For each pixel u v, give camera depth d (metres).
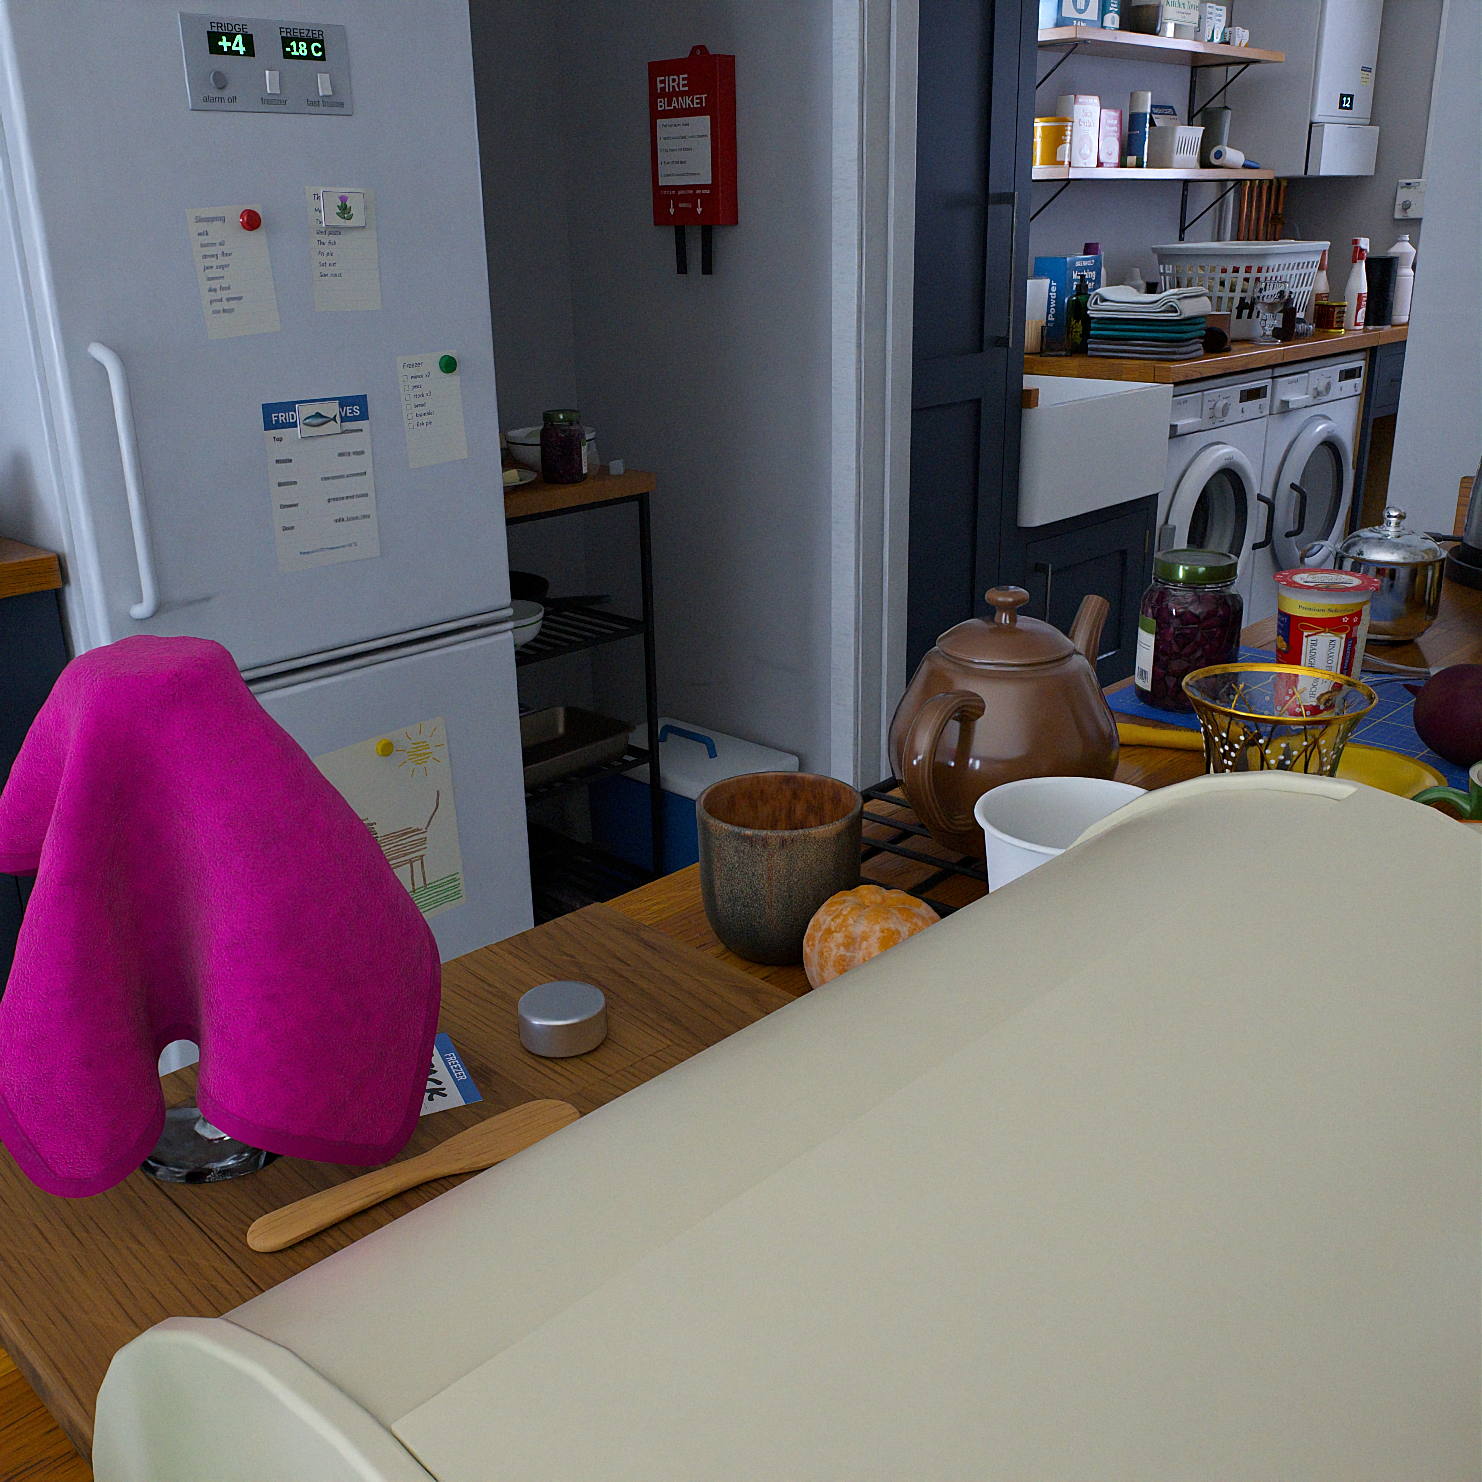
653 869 2.834
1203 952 0.392
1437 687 0.989
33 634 1.769
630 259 2.825
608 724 2.697
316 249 1.828
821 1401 0.256
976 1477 0.254
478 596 2.121
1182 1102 0.339
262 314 1.797
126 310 1.681
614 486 2.459
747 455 2.742
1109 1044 0.351
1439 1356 0.324
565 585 3.120
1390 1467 0.301
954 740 0.800
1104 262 4.347
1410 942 0.415
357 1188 0.550
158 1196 0.559
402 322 1.937
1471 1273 0.342
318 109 1.789
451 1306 0.277
